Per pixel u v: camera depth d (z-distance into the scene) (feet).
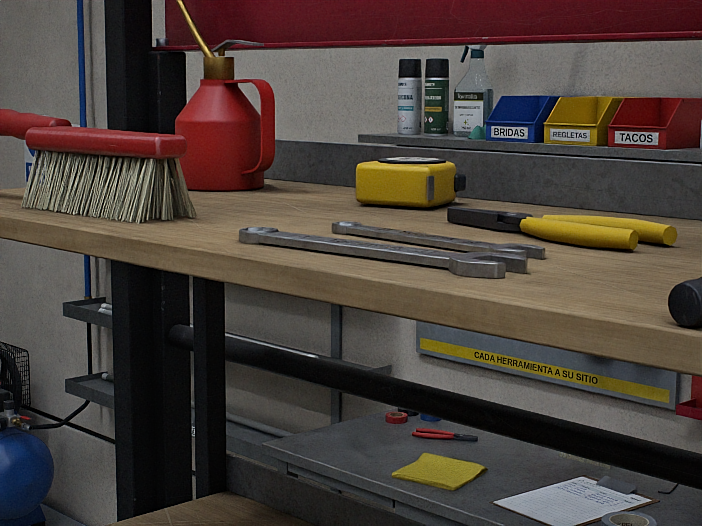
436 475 9.565
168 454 4.725
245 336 13.609
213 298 4.170
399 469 9.698
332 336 12.559
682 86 9.399
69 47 15.760
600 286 1.930
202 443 4.250
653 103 9.399
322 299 2.100
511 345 10.815
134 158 2.796
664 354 1.616
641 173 2.947
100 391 14.777
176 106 4.572
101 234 2.593
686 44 9.338
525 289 1.899
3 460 15.536
